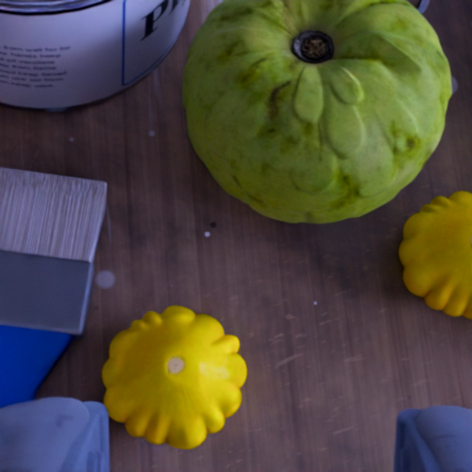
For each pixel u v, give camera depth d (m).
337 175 0.359
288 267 0.419
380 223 0.430
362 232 0.427
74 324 0.390
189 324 0.385
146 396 0.370
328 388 0.404
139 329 0.383
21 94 0.413
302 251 0.422
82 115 0.431
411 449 0.112
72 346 0.398
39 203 0.406
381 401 0.404
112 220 0.417
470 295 0.401
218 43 0.372
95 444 0.114
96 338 0.400
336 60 0.370
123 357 0.379
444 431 0.110
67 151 0.425
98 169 0.424
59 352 0.388
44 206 0.405
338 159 0.357
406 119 0.361
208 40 0.377
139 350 0.377
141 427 0.373
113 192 0.421
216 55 0.371
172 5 0.404
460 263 0.398
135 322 0.387
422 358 0.412
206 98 0.369
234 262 0.417
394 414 0.403
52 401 0.116
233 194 0.387
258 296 0.413
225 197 0.426
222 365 0.380
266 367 0.404
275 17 0.374
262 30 0.371
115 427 0.390
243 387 0.400
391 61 0.366
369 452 0.397
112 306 0.405
